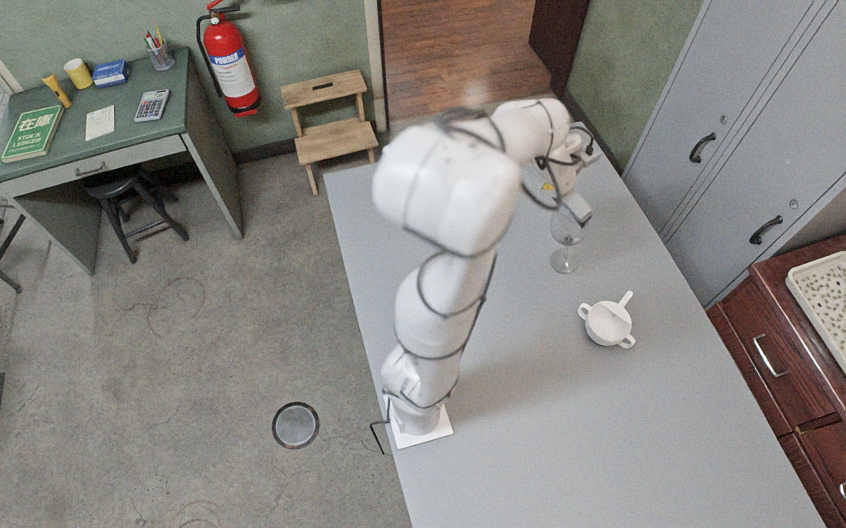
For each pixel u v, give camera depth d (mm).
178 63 1720
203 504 1545
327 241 2129
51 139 1514
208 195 2287
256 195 2279
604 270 1175
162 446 1651
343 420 1710
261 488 1579
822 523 837
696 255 1327
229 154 2245
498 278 1169
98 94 1643
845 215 974
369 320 1114
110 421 1696
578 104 2465
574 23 2247
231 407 1734
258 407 1735
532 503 894
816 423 934
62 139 1518
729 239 1180
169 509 1532
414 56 2848
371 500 1560
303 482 1592
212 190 1845
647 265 1181
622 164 2216
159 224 2199
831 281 990
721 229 1202
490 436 968
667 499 884
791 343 953
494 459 943
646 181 1484
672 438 950
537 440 961
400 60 2828
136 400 1743
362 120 2215
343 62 2070
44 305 1968
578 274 1171
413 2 3200
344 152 2128
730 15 985
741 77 1008
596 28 2112
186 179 2348
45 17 1502
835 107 804
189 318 1933
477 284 451
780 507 859
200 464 1619
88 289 2011
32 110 1616
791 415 983
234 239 2144
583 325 1097
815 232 1007
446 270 446
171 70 1697
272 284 2016
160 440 1662
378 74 2178
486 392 1019
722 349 1053
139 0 1573
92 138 1507
